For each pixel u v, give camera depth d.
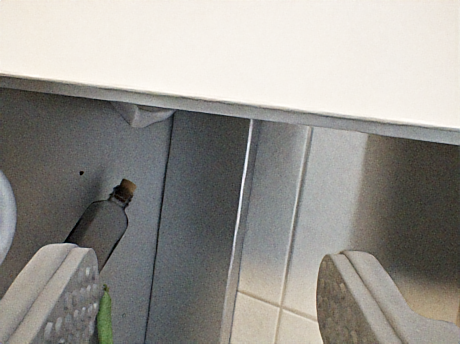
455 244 0.339
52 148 0.342
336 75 0.131
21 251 0.335
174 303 0.463
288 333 0.417
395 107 0.130
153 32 0.136
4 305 0.065
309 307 0.405
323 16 0.129
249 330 0.440
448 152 0.340
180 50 0.136
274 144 0.421
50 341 0.065
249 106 0.135
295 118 0.134
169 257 0.465
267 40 0.132
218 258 0.431
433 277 0.348
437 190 0.345
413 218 0.355
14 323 0.061
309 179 0.403
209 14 0.133
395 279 0.364
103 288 0.410
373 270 0.082
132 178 0.425
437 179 0.345
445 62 0.127
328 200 0.393
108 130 0.387
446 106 0.128
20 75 0.129
